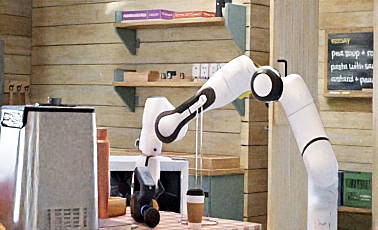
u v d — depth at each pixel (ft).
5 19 21.371
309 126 10.785
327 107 25.604
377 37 22.140
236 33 17.496
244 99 17.698
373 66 22.187
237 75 11.046
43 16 21.740
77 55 20.917
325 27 25.727
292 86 10.867
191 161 17.162
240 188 17.574
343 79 25.237
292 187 17.561
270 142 16.287
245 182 17.658
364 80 24.805
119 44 20.037
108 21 20.283
